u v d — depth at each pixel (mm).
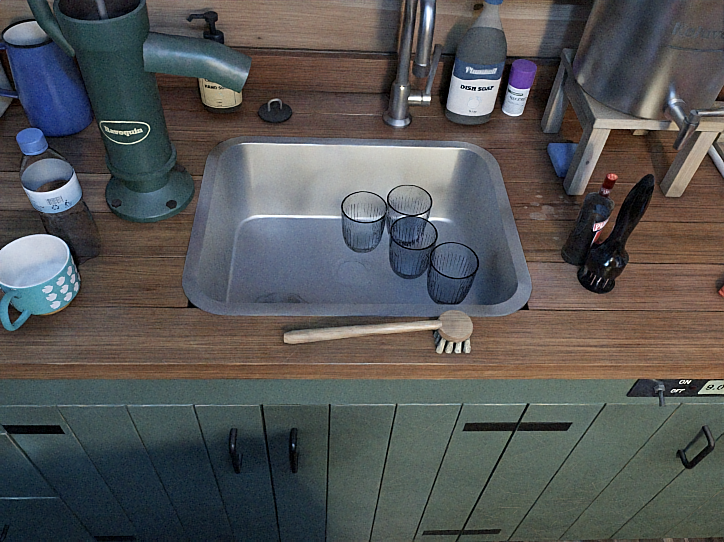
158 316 801
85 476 1069
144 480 1090
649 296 872
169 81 1133
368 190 1125
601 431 1007
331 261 1094
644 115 885
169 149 888
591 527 1366
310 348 782
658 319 845
